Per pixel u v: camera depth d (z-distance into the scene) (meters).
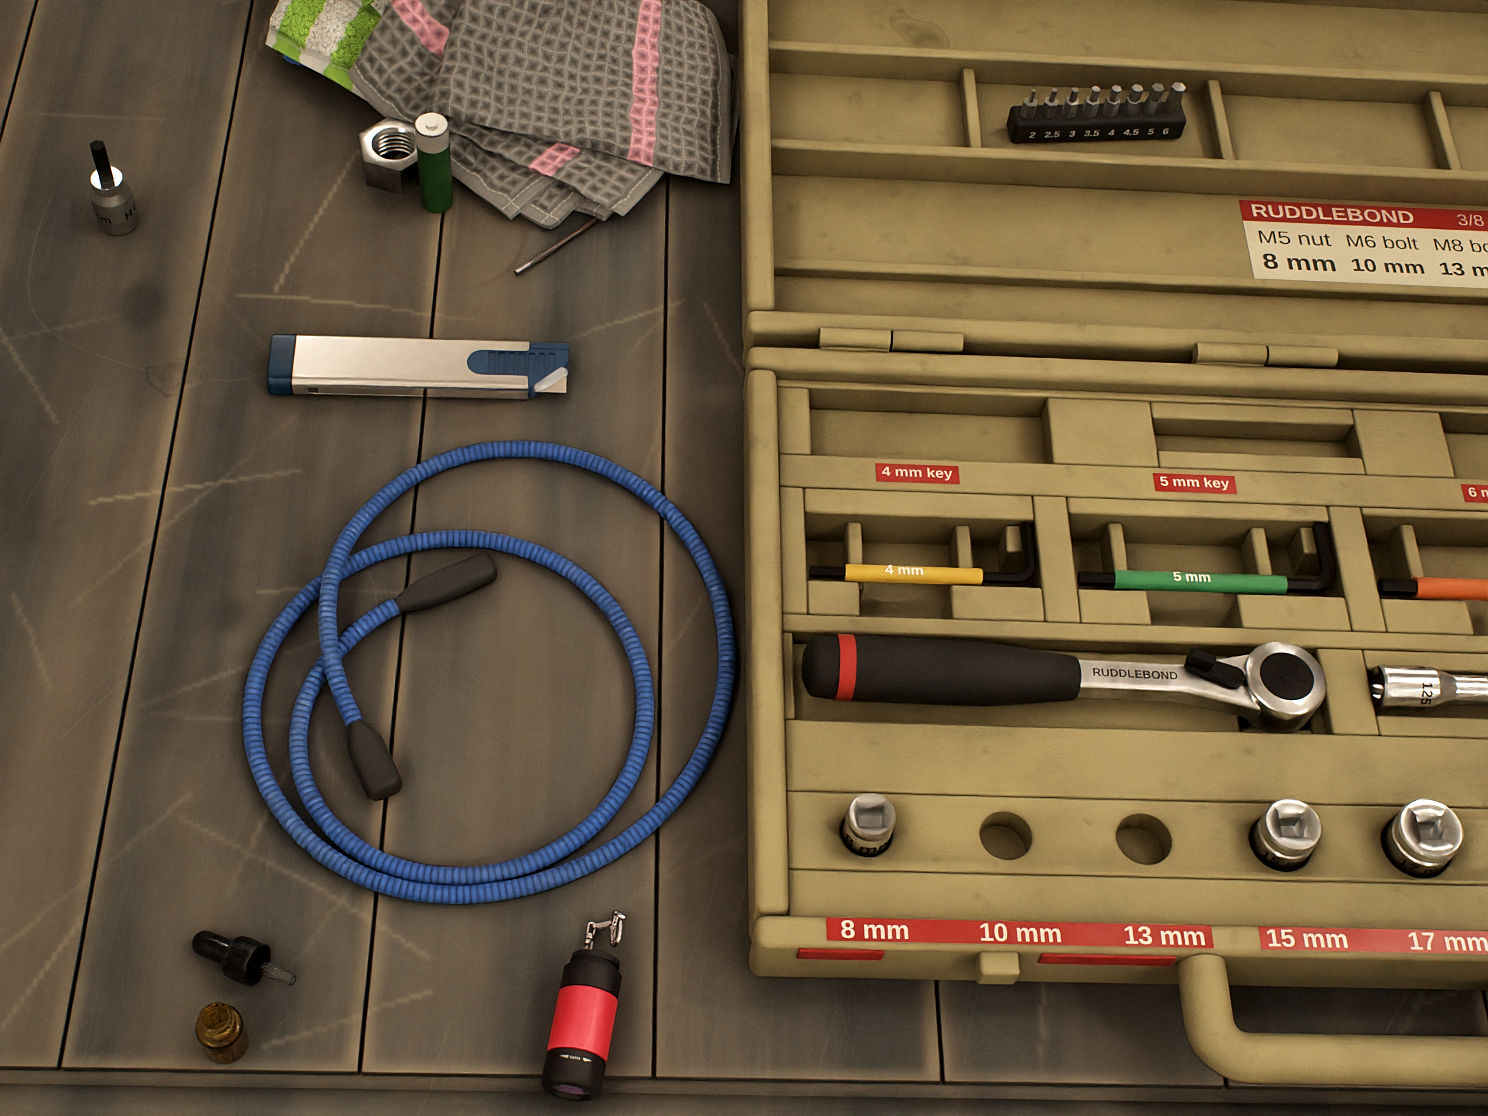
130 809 0.731
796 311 0.873
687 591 0.800
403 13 0.900
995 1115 0.693
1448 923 0.711
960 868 0.710
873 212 0.909
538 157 0.899
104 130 0.913
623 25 0.923
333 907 0.716
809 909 0.697
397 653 0.775
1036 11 0.992
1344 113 0.967
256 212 0.892
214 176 0.902
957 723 0.751
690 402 0.852
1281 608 0.780
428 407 0.840
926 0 0.990
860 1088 0.698
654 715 0.768
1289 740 0.748
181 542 0.795
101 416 0.826
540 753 0.756
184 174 0.901
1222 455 0.819
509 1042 0.694
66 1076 0.681
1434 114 0.958
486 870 0.721
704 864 0.736
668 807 0.740
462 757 0.753
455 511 0.813
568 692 0.771
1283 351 0.836
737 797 0.752
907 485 0.799
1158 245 0.910
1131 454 0.816
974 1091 0.700
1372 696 0.766
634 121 0.908
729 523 0.819
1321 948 0.694
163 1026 0.688
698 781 0.754
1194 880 0.713
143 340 0.849
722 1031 0.702
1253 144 0.951
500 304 0.874
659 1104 0.687
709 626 0.792
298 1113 0.675
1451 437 0.850
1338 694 0.760
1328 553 0.795
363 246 0.886
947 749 0.735
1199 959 0.690
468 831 0.736
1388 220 0.929
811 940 0.683
